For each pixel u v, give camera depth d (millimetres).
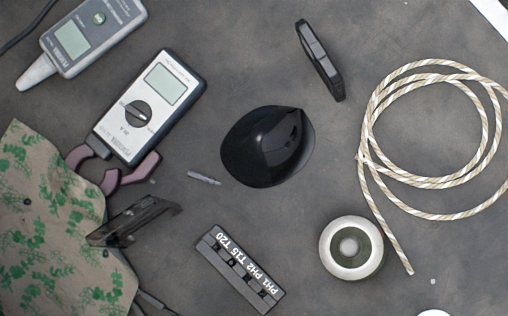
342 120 1336
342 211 1328
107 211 1329
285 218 1328
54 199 1323
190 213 1329
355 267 1161
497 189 1330
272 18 1346
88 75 1341
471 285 1322
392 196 1323
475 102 1332
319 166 1332
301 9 1346
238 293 1321
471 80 1340
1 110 1338
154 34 1345
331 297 1321
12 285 1267
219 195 1330
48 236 1321
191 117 1337
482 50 1342
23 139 1334
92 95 1339
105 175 1306
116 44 1344
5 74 1342
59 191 1314
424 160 1333
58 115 1338
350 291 1321
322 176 1332
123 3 1319
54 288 1291
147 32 1345
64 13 1347
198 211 1329
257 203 1329
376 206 1329
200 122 1337
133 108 1289
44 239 1317
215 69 1341
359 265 1159
